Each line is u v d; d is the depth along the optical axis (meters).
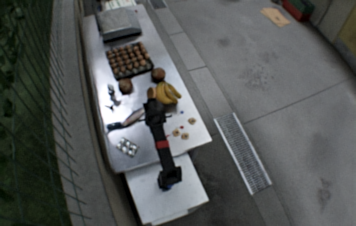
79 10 2.183
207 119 2.414
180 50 2.937
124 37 1.772
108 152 1.174
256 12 3.653
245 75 2.794
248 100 2.588
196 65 2.814
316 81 2.881
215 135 2.320
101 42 1.728
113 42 1.734
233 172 2.115
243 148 2.260
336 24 3.183
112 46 1.708
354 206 1.882
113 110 1.405
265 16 3.619
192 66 2.800
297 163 2.191
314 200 1.957
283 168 2.156
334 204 1.918
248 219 1.863
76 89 1.062
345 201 1.928
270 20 3.568
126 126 1.353
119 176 1.902
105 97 1.452
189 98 1.494
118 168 1.210
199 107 2.487
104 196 0.806
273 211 1.905
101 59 1.628
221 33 3.204
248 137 2.331
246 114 2.483
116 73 1.513
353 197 1.948
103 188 0.825
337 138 2.388
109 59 1.578
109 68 1.585
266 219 1.862
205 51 2.963
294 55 3.125
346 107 2.680
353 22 2.788
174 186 1.250
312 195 1.989
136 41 1.752
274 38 3.289
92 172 0.854
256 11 3.673
